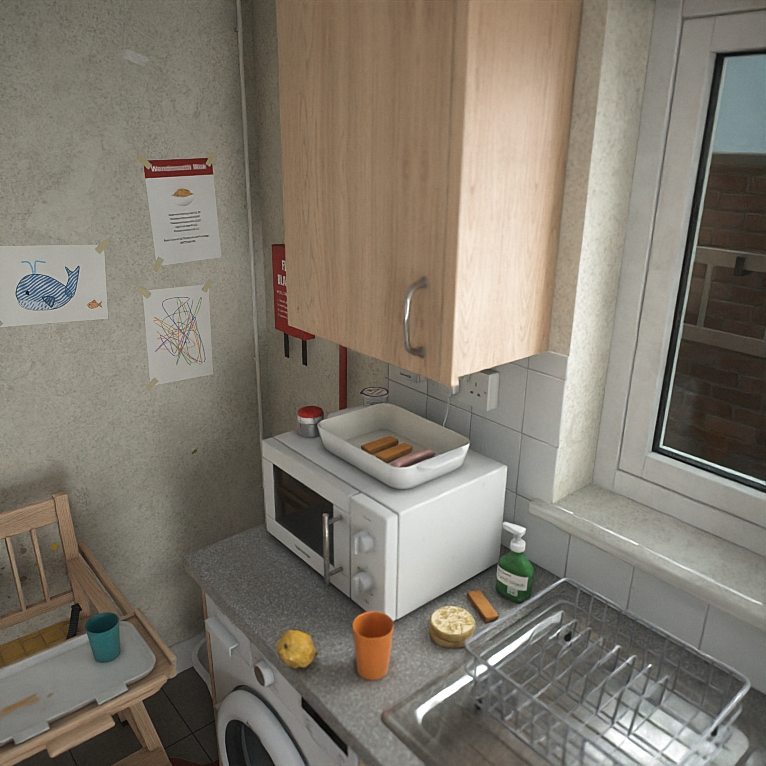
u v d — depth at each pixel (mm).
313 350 2082
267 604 1397
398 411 1589
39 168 1701
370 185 1220
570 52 1183
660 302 1346
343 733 1117
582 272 1305
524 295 1287
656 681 1178
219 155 2003
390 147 1158
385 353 1292
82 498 2015
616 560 1367
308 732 1309
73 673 1397
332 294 1384
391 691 1180
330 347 2006
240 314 2197
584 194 1250
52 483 1943
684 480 1388
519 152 1167
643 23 1216
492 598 1426
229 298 2155
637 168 1316
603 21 1150
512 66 1099
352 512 1316
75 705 1301
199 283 2074
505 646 1287
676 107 1239
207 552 1569
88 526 2052
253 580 1472
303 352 2086
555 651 1285
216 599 1443
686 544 1326
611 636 1316
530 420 1463
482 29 1035
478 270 1181
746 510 1301
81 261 1828
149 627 1520
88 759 2071
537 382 1425
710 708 1153
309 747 1330
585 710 1151
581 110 1218
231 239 2103
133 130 1825
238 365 2245
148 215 1914
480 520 1431
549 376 1398
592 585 1428
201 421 2211
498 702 1133
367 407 1588
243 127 2009
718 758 1062
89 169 1779
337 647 1281
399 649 1279
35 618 2020
